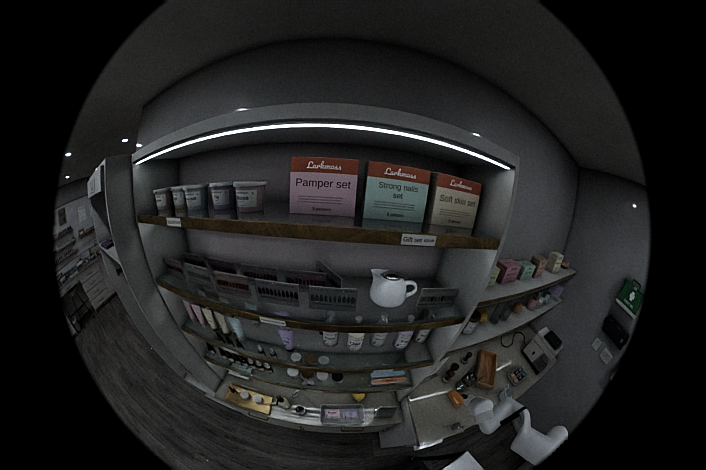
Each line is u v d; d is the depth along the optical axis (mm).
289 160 483
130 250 239
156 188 344
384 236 314
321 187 366
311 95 425
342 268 611
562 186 521
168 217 279
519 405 136
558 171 490
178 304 458
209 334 634
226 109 409
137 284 255
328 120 251
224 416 612
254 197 358
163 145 212
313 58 371
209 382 495
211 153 449
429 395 603
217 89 369
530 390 491
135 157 197
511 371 568
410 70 393
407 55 368
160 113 335
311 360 692
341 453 563
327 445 635
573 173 479
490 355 753
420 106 443
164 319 359
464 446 410
